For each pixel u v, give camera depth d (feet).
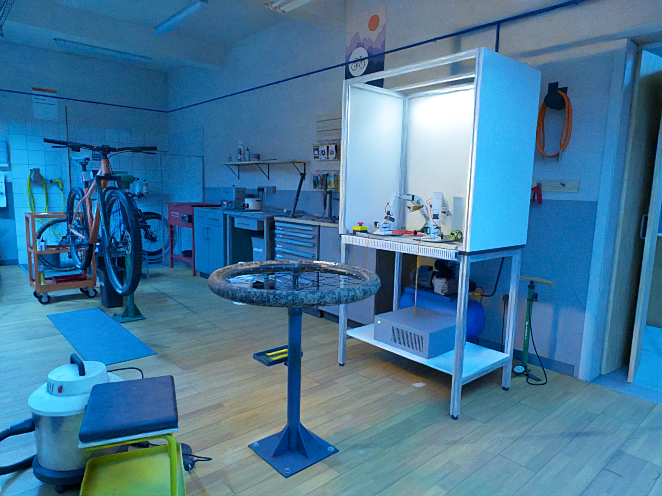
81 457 5.562
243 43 18.145
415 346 8.508
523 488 5.913
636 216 9.460
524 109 7.734
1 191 19.415
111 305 13.812
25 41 19.248
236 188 17.512
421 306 10.907
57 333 11.431
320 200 15.313
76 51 20.540
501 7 10.094
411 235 9.333
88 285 14.748
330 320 13.124
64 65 20.808
